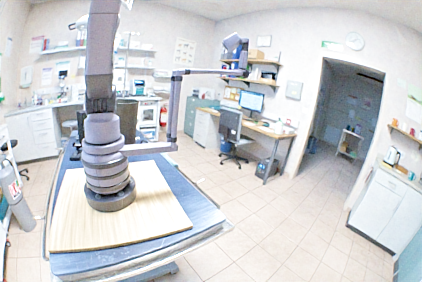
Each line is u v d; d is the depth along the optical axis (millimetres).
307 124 2092
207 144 3081
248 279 921
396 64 778
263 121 2567
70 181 531
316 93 1894
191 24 2897
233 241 1269
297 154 2290
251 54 2371
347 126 3809
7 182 551
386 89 1027
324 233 1330
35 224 817
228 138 2493
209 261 1061
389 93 1004
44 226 339
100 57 262
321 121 5024
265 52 2408
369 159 1380
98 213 432
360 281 648
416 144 741
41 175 1461
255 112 2765
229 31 2916
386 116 1110
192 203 595
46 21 1142
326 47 1572
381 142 1220
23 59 1164
